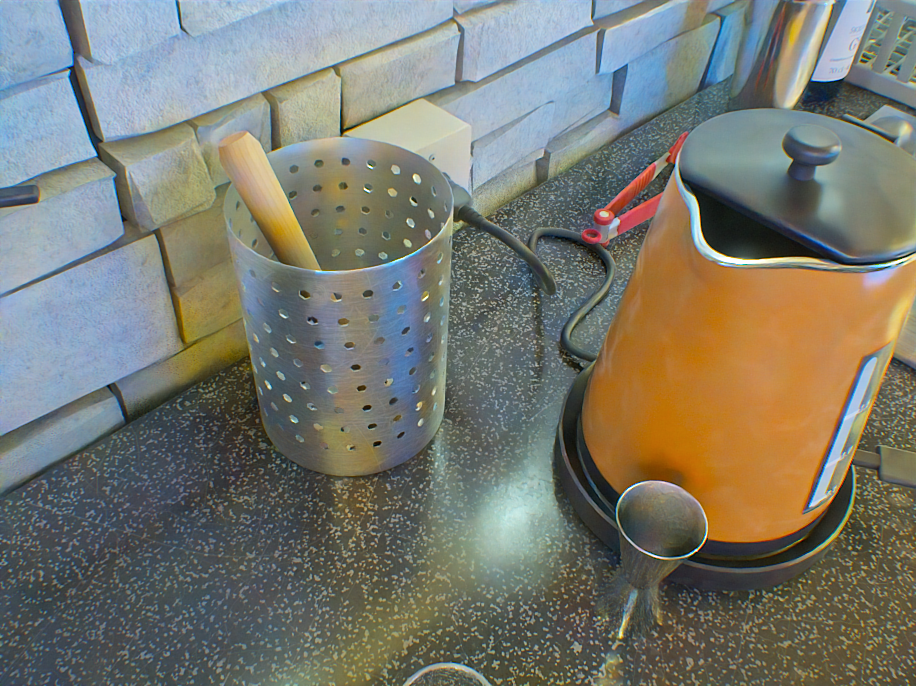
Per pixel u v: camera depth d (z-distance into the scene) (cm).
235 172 43.1
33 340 47.0
